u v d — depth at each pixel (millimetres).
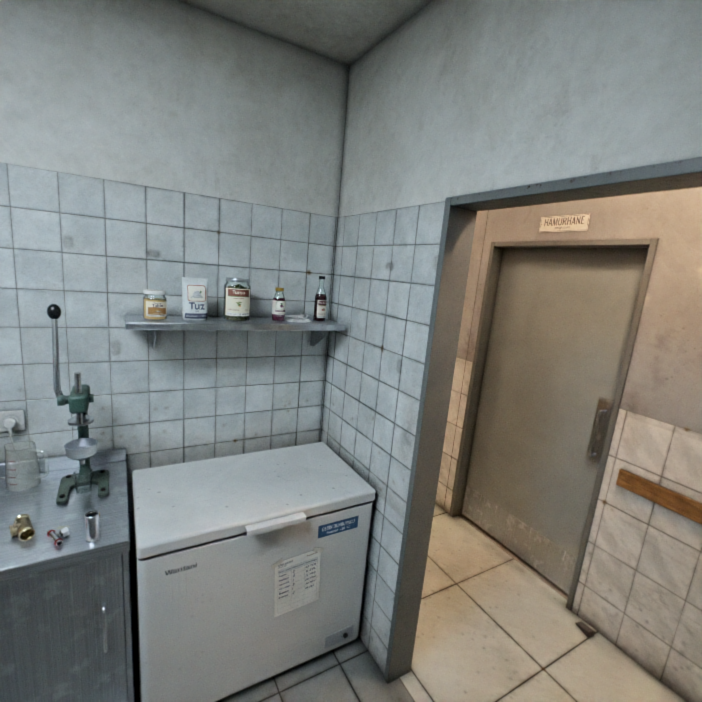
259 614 1643
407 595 1735
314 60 1876
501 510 2831
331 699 1719
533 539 2613
